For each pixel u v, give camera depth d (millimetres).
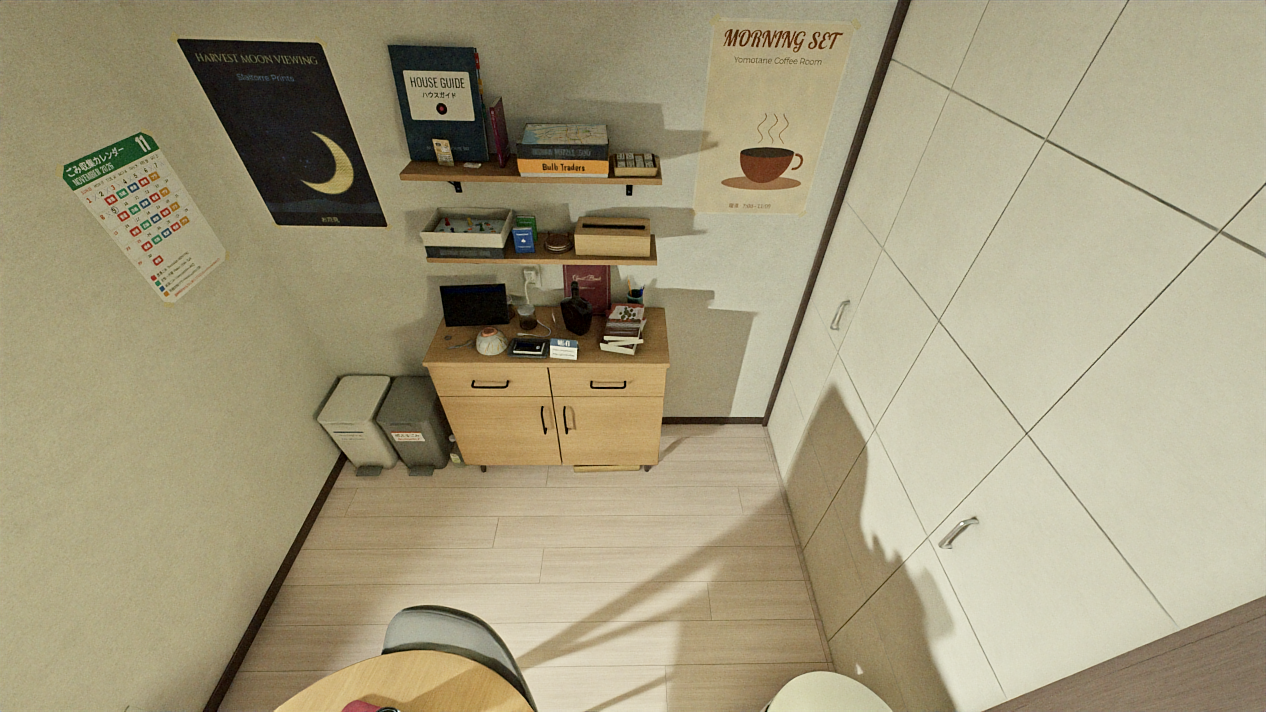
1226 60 610
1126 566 727
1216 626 598
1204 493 630
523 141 1372
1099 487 769
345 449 2171
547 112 1486
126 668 1309
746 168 1619
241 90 1426
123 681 1302
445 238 1565
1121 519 735
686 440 2480
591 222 1665
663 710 1629
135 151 1324
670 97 1464
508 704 1047
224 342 1624
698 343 2167
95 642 1232
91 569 1222
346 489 2216
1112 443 749
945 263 1141
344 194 1652
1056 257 848
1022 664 915
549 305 2002
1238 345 596
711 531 2113
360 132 1515
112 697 1274
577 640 1780
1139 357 711
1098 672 745
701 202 1699
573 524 2119
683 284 1942
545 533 2085
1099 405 770
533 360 1744
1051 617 854
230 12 1296
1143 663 676
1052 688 825
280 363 1890
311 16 1306
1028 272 907
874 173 1468
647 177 1449
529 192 1662
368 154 1562
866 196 1516
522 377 1789
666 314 2048
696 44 1370
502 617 1831
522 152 1379
